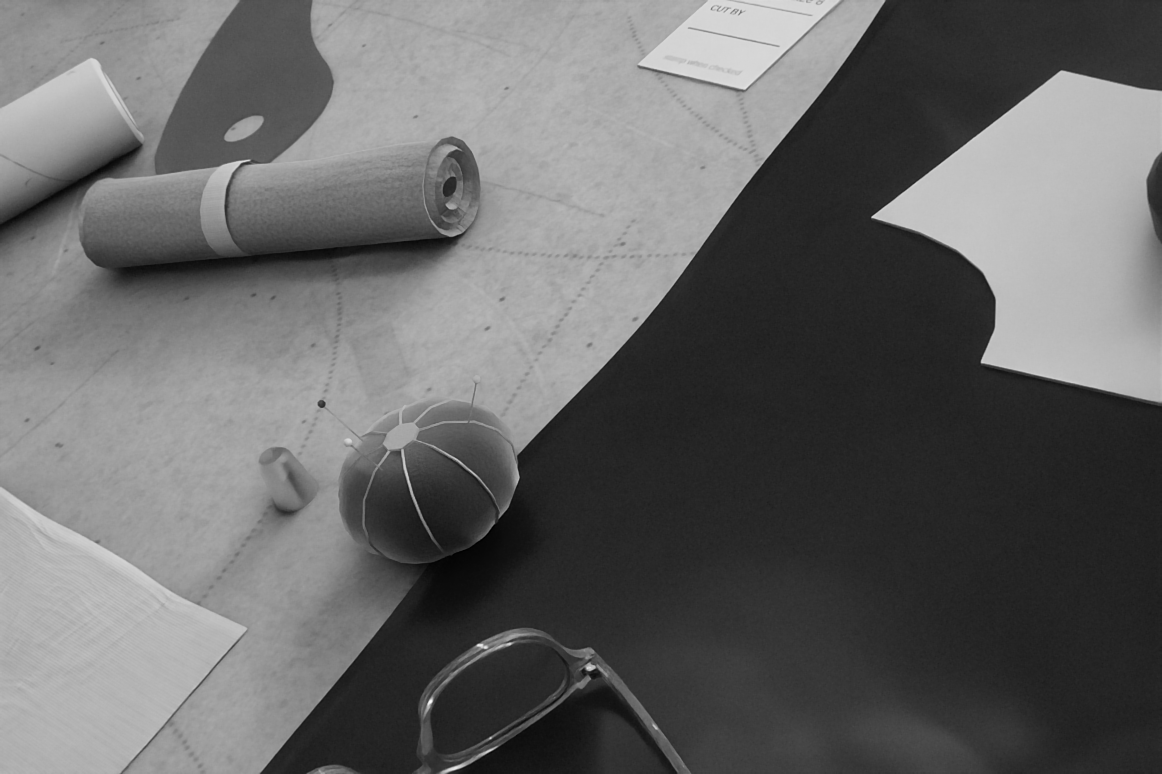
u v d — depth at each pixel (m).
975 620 0.606
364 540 0.702
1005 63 0.812
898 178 0.782
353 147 0.960
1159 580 0.591
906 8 0.869
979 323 0.703
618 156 0.869
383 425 0.714
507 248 0.848
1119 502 0.619
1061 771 0.555
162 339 0.897
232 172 0.899
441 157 0.852
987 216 0.742
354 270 0.880
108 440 0.853
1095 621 0.589
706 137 0.854
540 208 0.861
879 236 0.760
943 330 0.708
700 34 0.916
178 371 0.873
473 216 0.875
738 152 0.837
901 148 0.796
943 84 0.817
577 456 0.730
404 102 0.974
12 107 1.016
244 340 0.871
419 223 0.850
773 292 0.758
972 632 0.603
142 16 1.167
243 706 0.699
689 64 0.900
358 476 0.701
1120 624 0.584
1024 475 0.642
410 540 0.689
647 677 0.638
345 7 1.076
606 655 0.652
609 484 0.713
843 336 0.725
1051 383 0.668
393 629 0.698
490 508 0.695
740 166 0.829
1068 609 0.596
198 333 0.889
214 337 0.882
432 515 0.686
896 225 0.759
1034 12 0.831
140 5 1.180
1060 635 0.590
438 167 0.849
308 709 0.686
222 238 0.897
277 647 0.715
